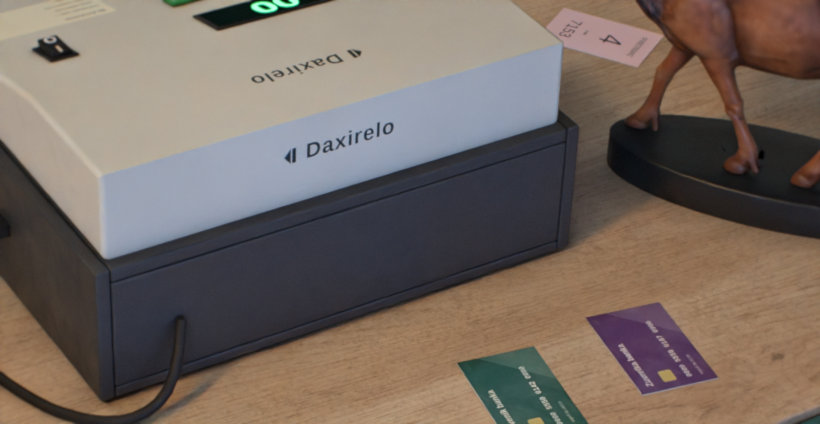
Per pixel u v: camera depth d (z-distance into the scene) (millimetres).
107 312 1472
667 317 1612
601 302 1624
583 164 1756
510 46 1567
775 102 1836
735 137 1745
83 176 1449
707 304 1627
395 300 1602
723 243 1685
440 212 1581
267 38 1560
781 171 1713
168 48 1551
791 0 1617
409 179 1551
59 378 1532
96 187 1435
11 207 1546
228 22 1581
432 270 1606
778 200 1684
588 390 1548
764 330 1607
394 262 1583
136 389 1519
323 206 1522
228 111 1489
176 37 1569
